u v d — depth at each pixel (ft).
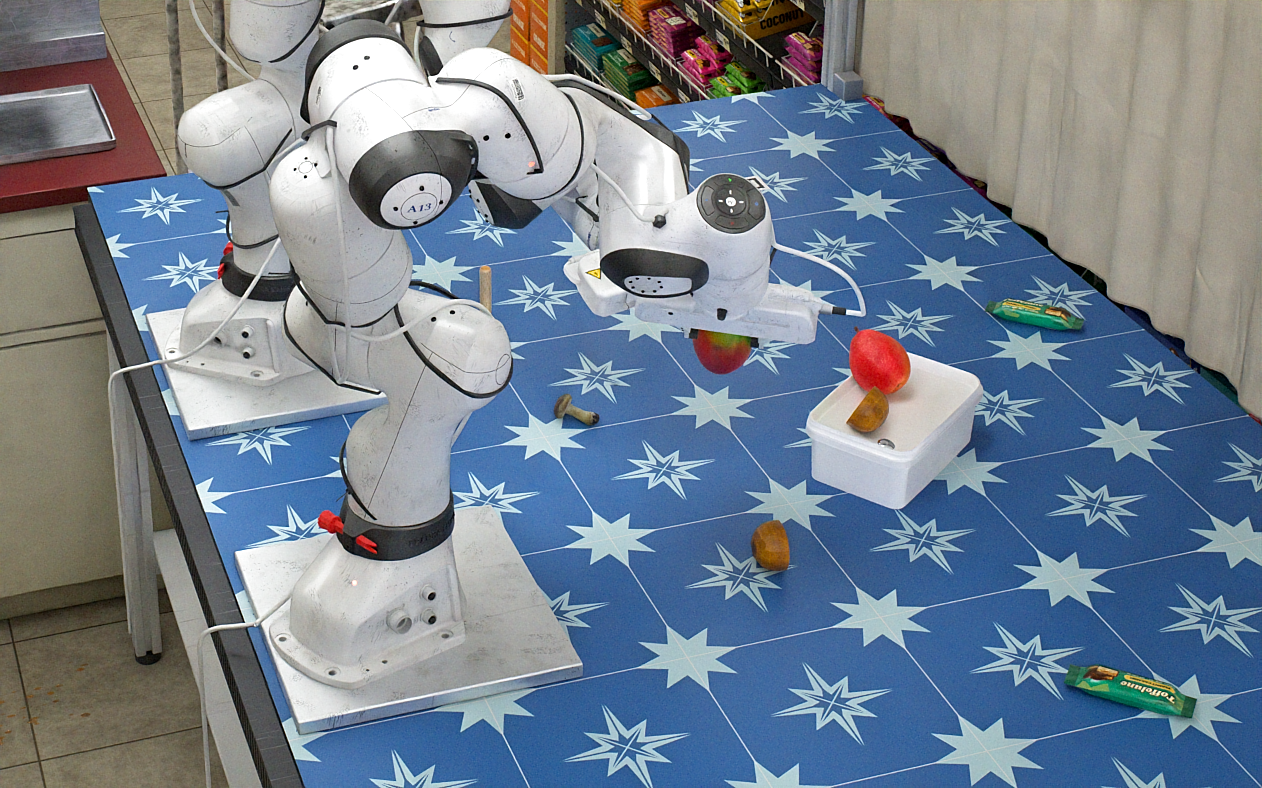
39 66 12.961
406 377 7.313
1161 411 9.137
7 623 12.685
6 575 12.310
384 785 7.170
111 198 11.190
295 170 6.786
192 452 9.011
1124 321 9.826
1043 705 7.461
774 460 8.865
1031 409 9.173
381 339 7.191
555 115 6.828
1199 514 8.459
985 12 10.839
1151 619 7.875
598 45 16.885
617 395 9.345
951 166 11.923
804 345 9.694
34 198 11.434
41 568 12.359
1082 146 10.111
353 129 6.568
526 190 6.947
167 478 8.858
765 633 7.849
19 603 12.710
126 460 11.776
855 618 7.917
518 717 7.463
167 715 11.915
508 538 8.313
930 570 8.169
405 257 7.098
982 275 10.246
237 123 8.925
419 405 7.339
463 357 7.227
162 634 12.561
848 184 11.154
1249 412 9.114
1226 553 8.226
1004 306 9.838
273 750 7.352
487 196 8.621
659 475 8.784
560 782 7.165
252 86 9.096
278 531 8.488
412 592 7.642
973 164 11.163
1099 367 9.469
